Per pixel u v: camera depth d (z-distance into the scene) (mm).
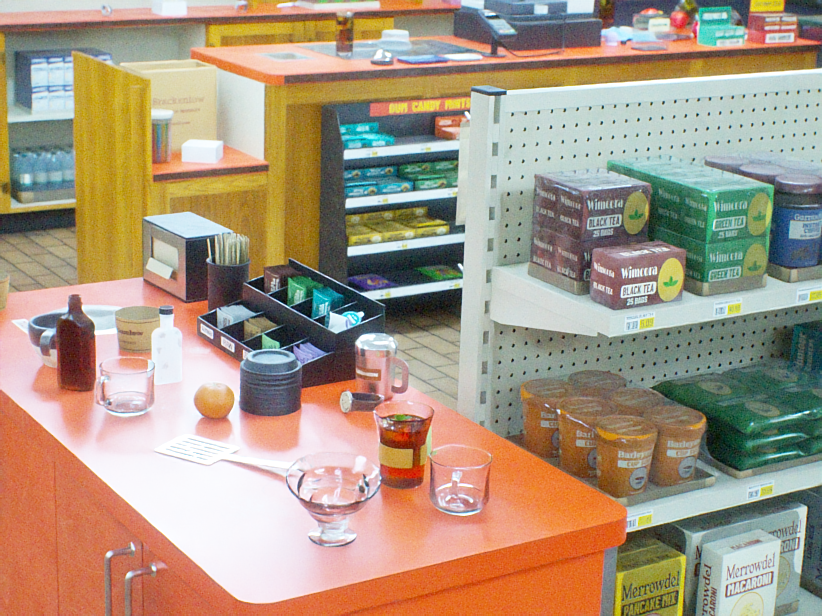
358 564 2125
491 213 2641
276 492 2338
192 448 2485
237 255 3083
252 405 2631
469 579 2173
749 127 2892
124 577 2393
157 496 2311
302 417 2628
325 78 5748
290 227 5856
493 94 2571
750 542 2670
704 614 2673
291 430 2572
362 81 5852
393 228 5926
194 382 2769
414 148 5858
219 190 5665
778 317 3052
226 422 2596
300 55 6075
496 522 2266
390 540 2198
